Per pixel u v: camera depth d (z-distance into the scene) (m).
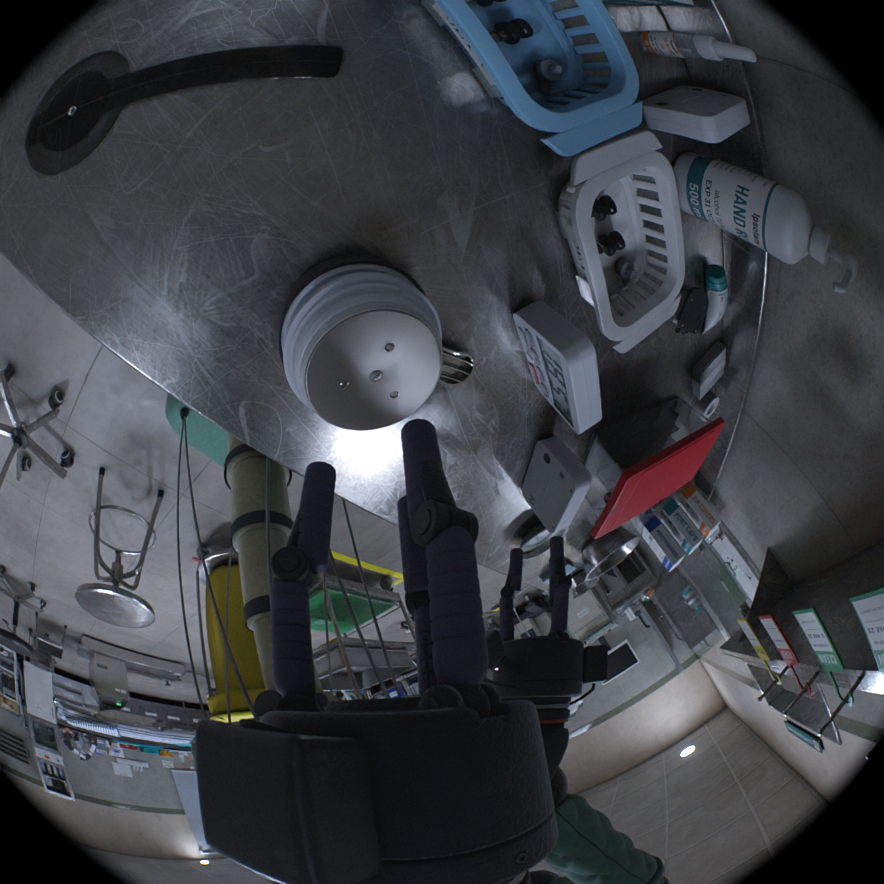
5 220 0.063
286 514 0.719
